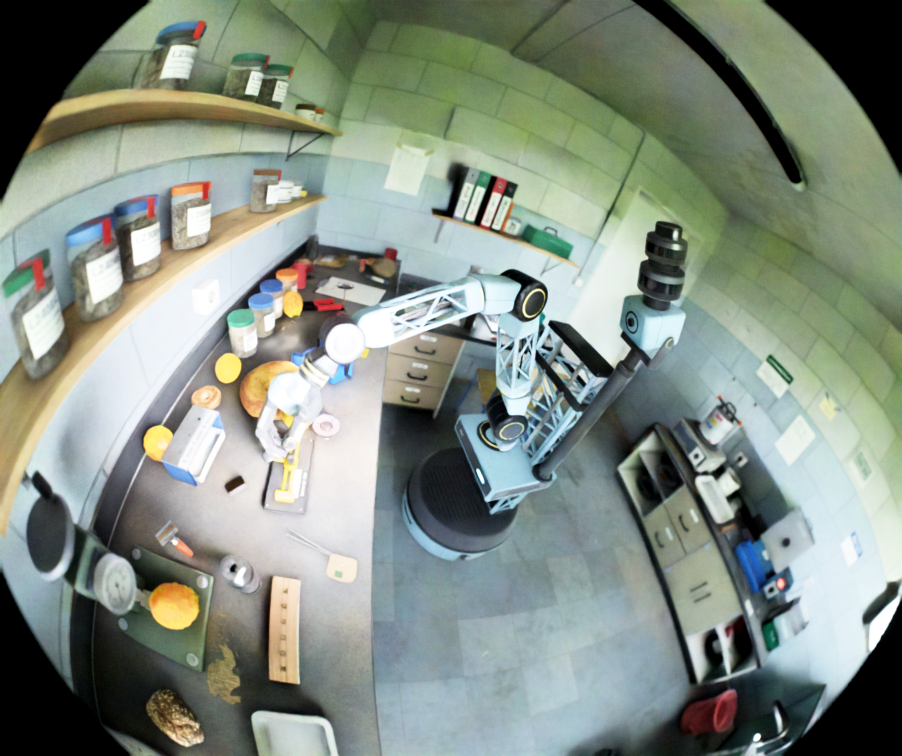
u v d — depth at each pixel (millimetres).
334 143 1333
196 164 402
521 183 1641
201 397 607
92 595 86
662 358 663
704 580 1188
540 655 1083
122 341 352
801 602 561
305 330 1006
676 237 493
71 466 198
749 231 1526
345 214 1652
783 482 1169
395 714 722
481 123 1363
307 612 397
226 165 527
